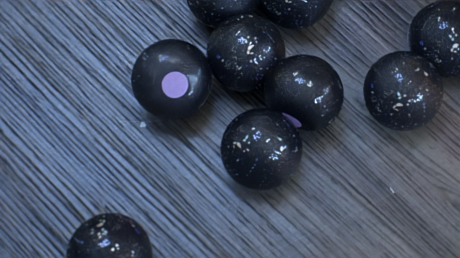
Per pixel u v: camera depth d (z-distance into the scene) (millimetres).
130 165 1050
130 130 1064
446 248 1023
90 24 1108
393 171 1052
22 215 1029
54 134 1061
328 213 1035
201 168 1050
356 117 1073
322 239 1025
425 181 1049
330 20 1114
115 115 1070
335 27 1111
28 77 1084
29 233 1022
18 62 1090
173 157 1054
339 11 1118
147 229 1026
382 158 1057
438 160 1057
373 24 1113
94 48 1097
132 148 1057
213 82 1085
